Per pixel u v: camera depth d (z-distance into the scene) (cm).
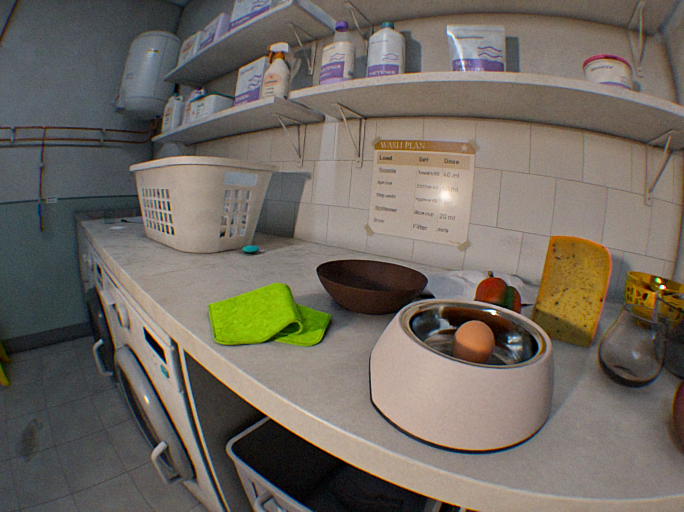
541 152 56.9
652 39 28.3
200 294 41.4
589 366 24.1
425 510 39.5
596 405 17.1
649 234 41.5
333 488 73.3
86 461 58.4
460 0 54.3
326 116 91.1
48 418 66.3
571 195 53.9
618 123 37.4
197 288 43.7
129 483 59.8
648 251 41.9
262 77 85.8
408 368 19.7
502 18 54.8
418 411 17.7
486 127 63.9
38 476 35.3
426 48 69.3
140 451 77.8
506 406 15.4
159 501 58.1
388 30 61.6
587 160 50.1
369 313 40.3
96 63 117.1
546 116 50.1
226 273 53.8
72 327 135.0
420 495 71.4
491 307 28.9
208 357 27.6
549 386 16.8
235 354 26.9
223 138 124.0
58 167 116.4
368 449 17.0
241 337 30.1
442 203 73.1
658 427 10.4
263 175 75.7
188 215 62.8
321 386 23.6
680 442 6.9
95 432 75.6
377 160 82.2
